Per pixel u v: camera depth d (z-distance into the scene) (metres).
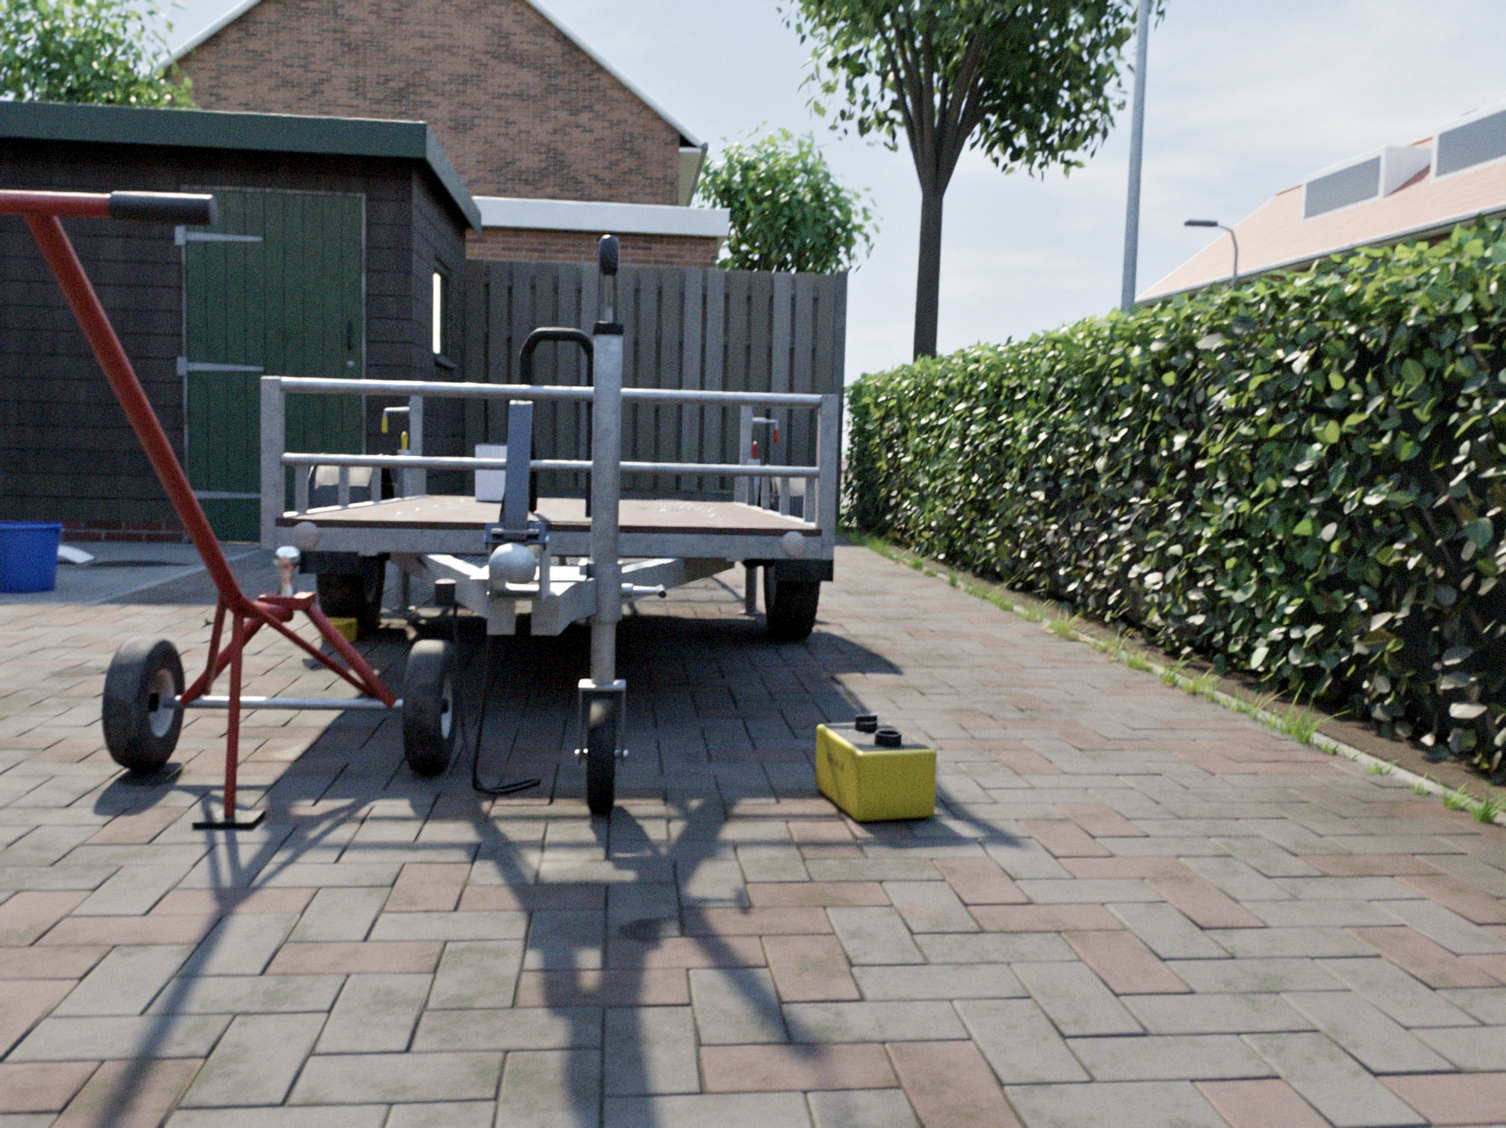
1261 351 3.578
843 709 3.266
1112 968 1.679
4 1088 1.301
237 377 7.261
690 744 2.846
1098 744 2.955
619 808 2.343
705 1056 1.410
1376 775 2.736
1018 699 3.455
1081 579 5.139
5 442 7.163
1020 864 2.089
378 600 4.403
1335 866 2.122
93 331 1.623
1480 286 2.754
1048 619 4.615
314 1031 1.442
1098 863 2.106
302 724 2.936
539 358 10.096
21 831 2.118
